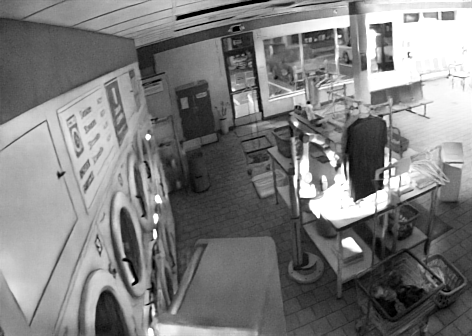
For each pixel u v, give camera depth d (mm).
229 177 6695
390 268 3345
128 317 1522
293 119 3262
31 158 925
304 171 3267
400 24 9932
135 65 4130
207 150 8526
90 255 1302
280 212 5090
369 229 3797
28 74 951
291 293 3512
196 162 6147
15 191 789
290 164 4334
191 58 8812
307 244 4227
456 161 3911
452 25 10447
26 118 922
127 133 2764
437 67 10732
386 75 10276
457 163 3909
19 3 741
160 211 3702
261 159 5819
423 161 2157
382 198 3103
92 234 1388
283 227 4707
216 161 7668
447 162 3978
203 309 1778
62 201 1126
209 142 8907
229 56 9138
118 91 2638
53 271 926
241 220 5128
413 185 3165
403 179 3325
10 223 731
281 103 9893
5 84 784
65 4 991
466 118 6885
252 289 1840
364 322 2679
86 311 1049
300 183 3350
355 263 3318
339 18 9395
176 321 1733
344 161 2909
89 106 1696
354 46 6775
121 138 2446
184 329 1711
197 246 2414
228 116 9633
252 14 5796
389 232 3595
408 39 10184
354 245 3420
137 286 1865
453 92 9069
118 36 3026
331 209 3157
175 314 1783
